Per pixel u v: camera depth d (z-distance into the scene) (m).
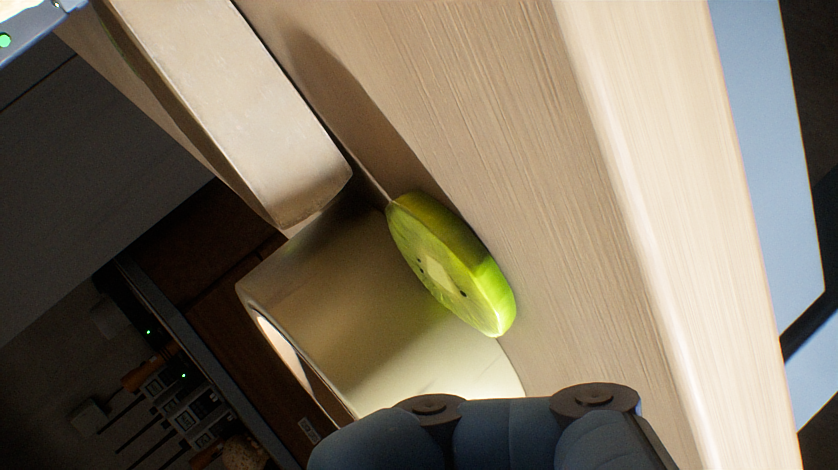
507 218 0.265
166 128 0.643
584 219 0.227
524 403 0.157
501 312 0.299
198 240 2.298
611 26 0.182
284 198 0.339
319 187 0.342
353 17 0.258
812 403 0.349
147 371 2.579
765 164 0.286
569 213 0.232
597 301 0.253
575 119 0.199
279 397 2.429
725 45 0.256
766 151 0.284
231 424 2.885
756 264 0.238
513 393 0.362
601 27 0.181
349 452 0.148
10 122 2.001
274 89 0.336
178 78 0.329
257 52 0.334
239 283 0.371
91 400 2.888
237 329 2.283
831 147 1.676
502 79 0.214
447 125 0.256
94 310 2.700
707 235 0.223
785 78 0.275
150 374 2.590
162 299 2.214
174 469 3.179
